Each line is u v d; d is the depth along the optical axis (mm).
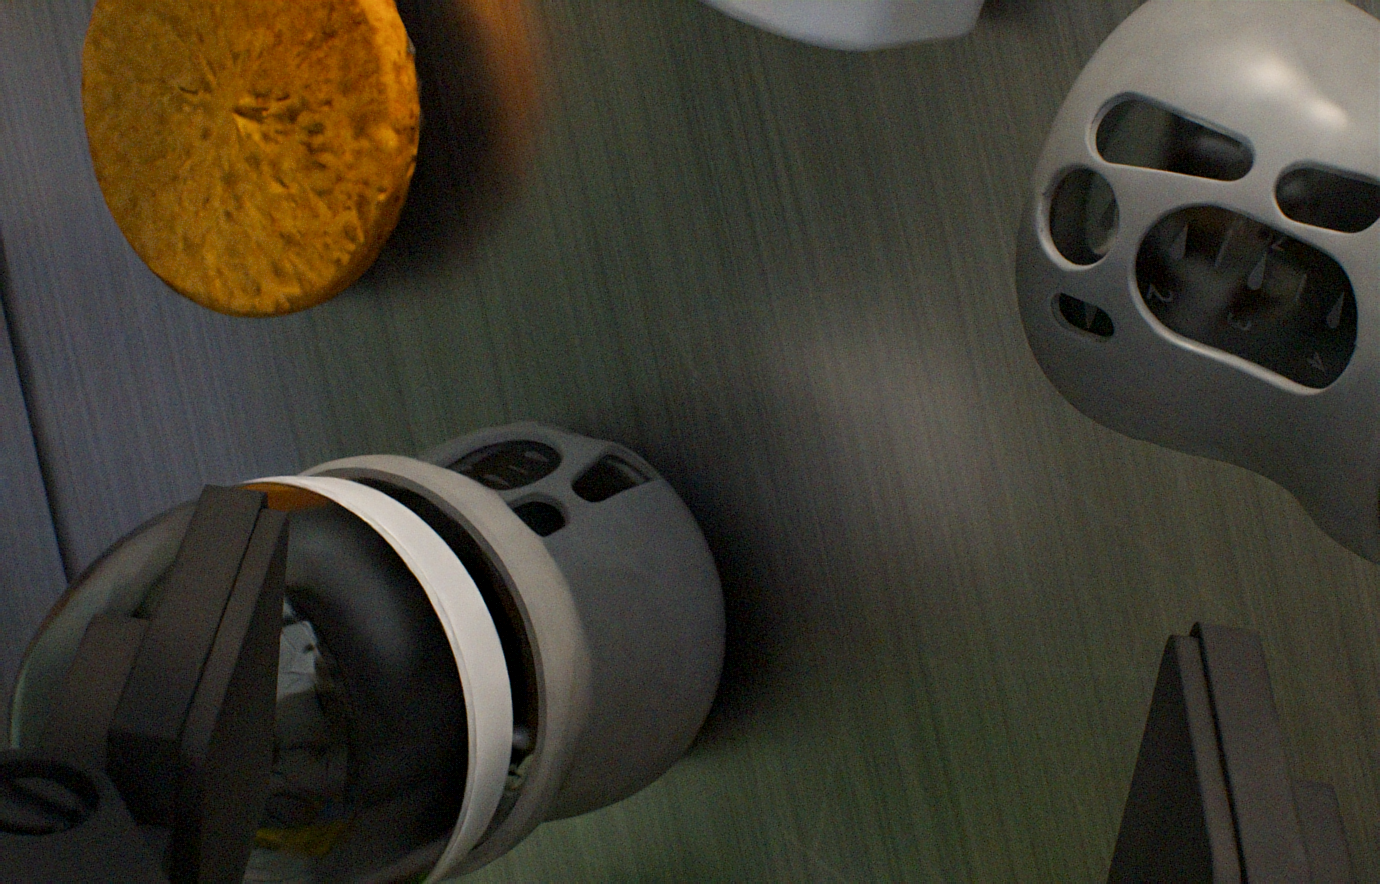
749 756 510
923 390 480
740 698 509
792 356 493
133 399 579
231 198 530
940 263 474
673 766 520
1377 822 447
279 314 529
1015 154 464
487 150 521
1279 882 214
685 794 519
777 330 494
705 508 507
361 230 514
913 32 433
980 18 463
